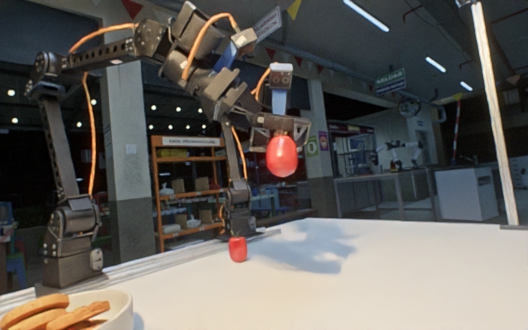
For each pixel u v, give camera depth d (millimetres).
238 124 503
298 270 624
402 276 526
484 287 445
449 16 3452
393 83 4584
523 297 401
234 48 457
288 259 718
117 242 2345
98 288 640
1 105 4221
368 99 6178
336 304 442
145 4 2701
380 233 895
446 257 603
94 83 3651
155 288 609
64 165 666
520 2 3518
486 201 4114
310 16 3325
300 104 4274
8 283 3166
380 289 479
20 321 388
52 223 618
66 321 371
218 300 508
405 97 6808
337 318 399
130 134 2452
